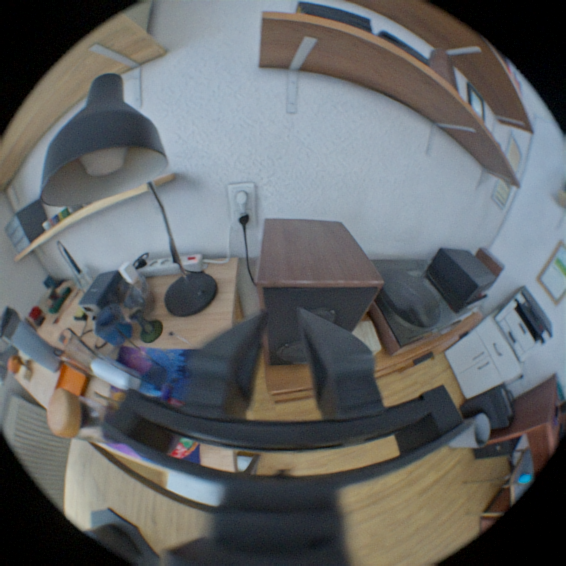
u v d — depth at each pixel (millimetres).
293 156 385
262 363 1062
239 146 345
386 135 333
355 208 523
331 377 59
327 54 120
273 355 376
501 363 433
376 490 399
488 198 452
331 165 411
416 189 468
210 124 284
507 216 511
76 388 166
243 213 455
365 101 259
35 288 266
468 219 570
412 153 366
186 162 343
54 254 335
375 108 272
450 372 889
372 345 422
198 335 352
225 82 205
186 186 392
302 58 143
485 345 603
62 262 384
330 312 253
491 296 782
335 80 219
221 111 264
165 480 387
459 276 473
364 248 657
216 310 408
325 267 236
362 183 457
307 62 160
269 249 265
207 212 465
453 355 893
